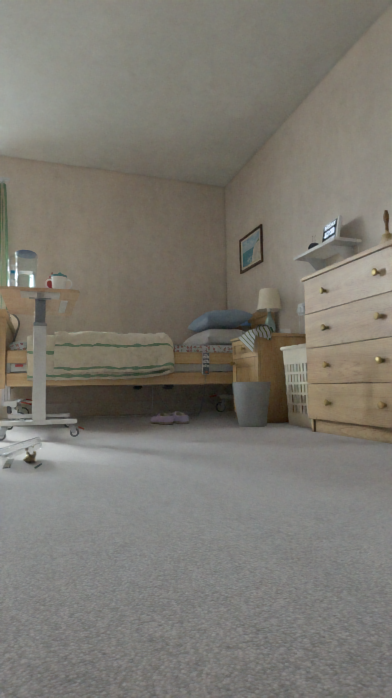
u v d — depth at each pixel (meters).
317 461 1.487
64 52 2.834
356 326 2.070
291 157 3.496
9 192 4.068
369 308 1.989
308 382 2.437
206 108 3.427
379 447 1.792
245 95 3.280
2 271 3.938
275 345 3.083
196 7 2.512
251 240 4.134
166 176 4.526
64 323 4.133
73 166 4.276
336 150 2.959
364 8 2.535
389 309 1.874
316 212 3.168
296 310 3.303
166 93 3.245
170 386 3.534
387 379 1.881
